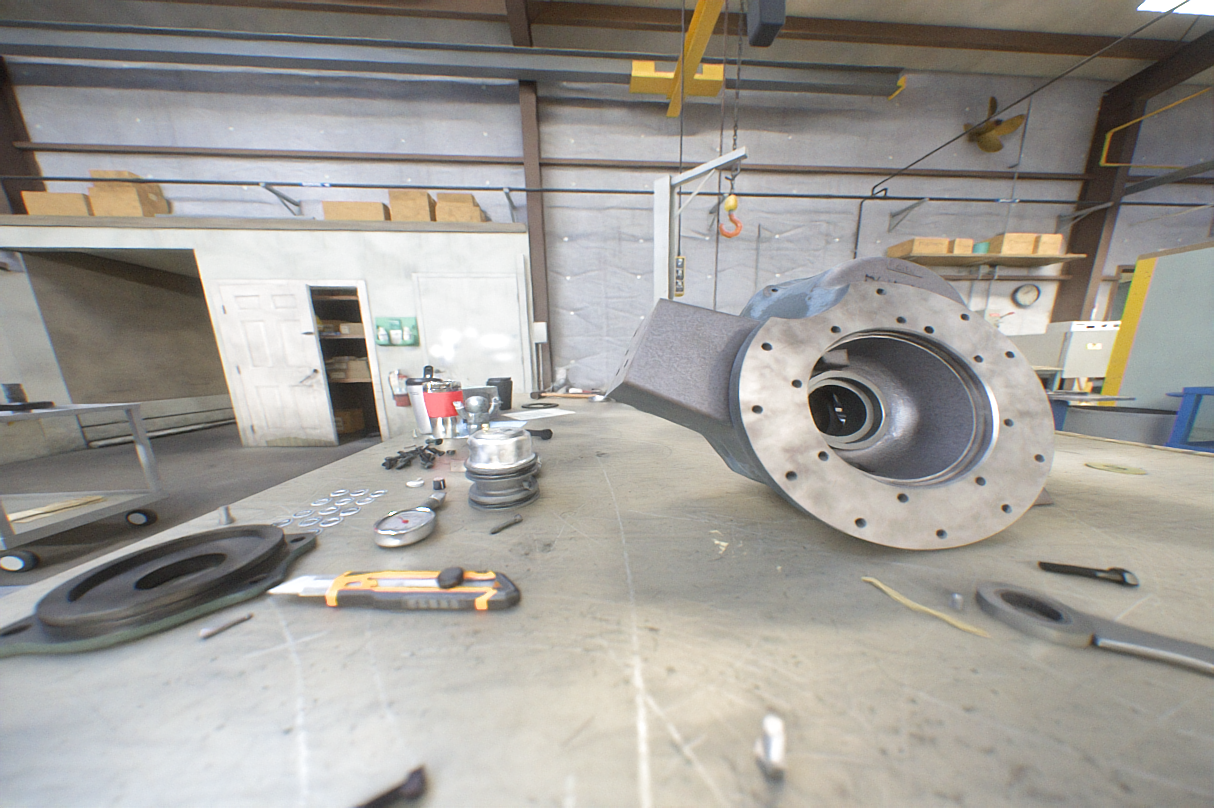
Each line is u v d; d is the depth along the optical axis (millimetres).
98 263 3319
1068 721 154
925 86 3277
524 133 2889
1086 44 2960
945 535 294
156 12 2637
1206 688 168
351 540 322
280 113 2930
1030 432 330
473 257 3015
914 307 342
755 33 1719
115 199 2765
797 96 3223
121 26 2401
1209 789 129
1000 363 343
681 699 166
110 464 2681
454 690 173
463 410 665
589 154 3175
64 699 171
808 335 317
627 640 202
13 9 2597
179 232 2806
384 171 3076
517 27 2477
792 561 279
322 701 168
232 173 2989
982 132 3310
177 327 3954
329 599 232
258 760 143
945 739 147
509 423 933
